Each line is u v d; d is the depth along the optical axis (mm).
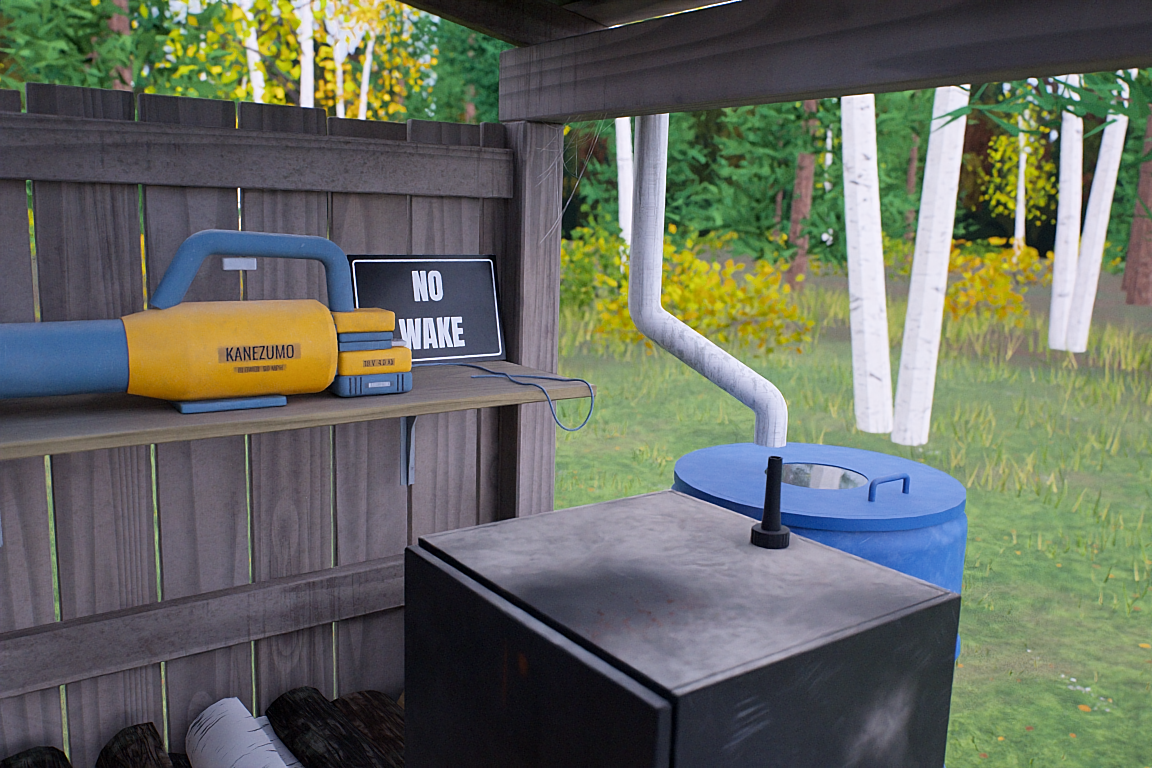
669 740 865
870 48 1155
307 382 1369
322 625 1754
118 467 1506
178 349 1257
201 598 1590
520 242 1798
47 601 1476
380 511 1786
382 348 1441
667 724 860
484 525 1308
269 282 1599
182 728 1631
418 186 1687
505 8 1759
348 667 1798
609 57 1548
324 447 1702
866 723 1040
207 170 1478
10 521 1429
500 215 1837
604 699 912
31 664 1441
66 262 1419
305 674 1749
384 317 1435
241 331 1301
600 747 924
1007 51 1020
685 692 866
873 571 1180
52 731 1510
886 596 1102
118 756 1445
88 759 1549
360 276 1679
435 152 1696
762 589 1112
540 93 1709
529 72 1731
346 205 1655
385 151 1641
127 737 1474
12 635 1435
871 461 2035
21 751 1488
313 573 1712
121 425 1213
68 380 1212
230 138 1490
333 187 1598
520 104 1762
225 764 1440
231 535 1628
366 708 1702
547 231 1820
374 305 1691
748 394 1886
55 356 1196
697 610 1047
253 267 1347
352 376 1423
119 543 1524
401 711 1726
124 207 1453
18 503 1431
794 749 971
